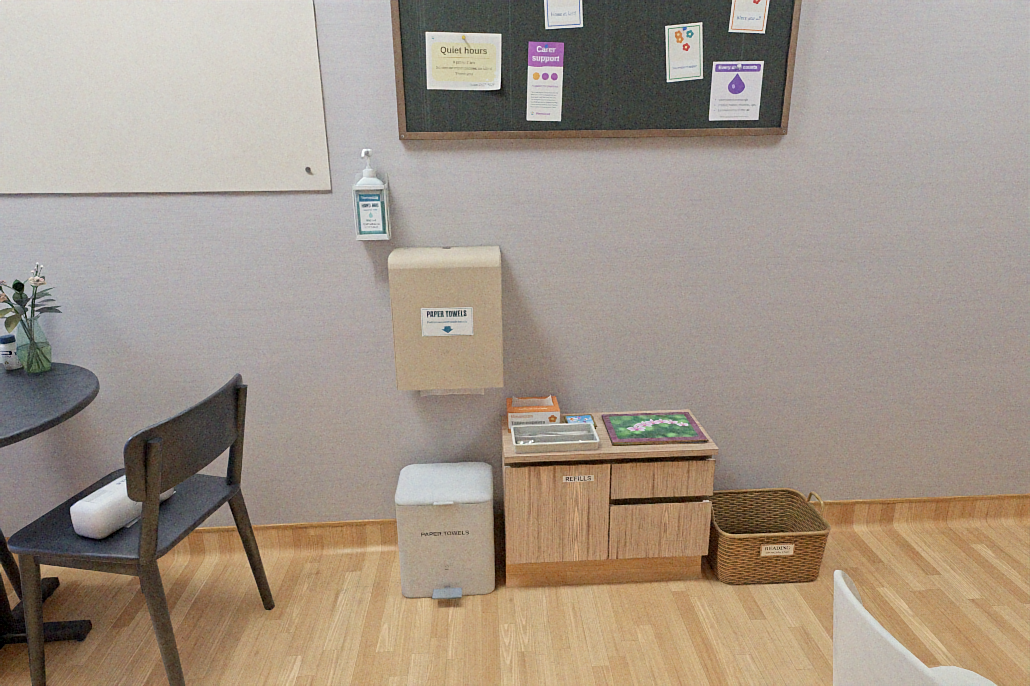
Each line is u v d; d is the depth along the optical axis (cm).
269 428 221.8
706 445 203.3
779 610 205.7
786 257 215.1
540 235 208.2
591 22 189.5
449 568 209.5
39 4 181.1
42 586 212.7
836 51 197.4
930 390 232.4
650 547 211.5
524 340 218.1
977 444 239.9
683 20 190.9
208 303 208.2
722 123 199.9
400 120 193.6
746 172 206.3
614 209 207.2
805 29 195.1
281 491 228.9
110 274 203.9
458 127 195.7
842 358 226.8
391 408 222.3
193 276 205.5
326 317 211.8
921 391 232.3
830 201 210.6
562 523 207.0
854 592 114.7
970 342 227.9
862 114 203.2
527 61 191.5
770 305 219.6
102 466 222.2
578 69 193.0
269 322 211.2
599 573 219.9
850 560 228.7
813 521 223.7
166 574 225.4
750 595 212.2
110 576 224.9
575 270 212.2
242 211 200.7
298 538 234.3
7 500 223.7
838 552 232.9
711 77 195.9
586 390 224.6
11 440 158.5
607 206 206.8
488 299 194.7
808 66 198.2
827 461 238.3
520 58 191.2
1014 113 206.0
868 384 230.3
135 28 184.0
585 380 223.6
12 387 186.8
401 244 206.4
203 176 196.4
